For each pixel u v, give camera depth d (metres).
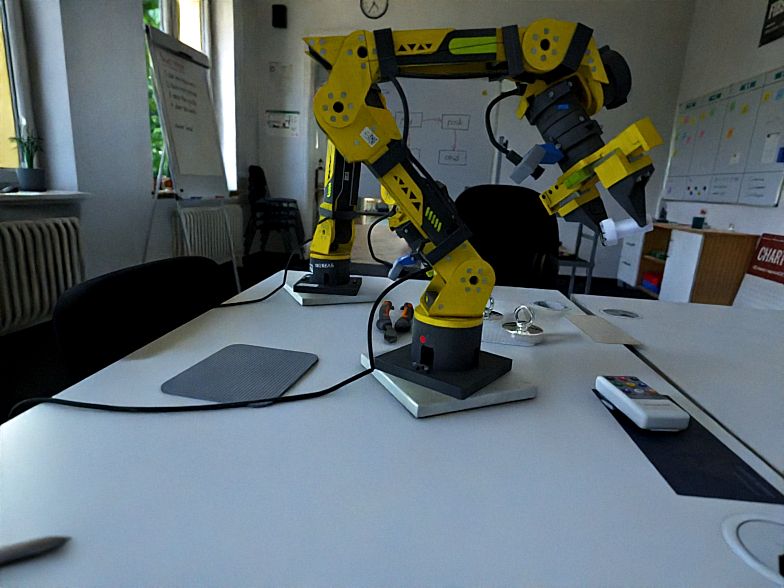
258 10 5.393
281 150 5.726
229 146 5.144
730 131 4.008
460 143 3.035
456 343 0.602
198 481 0.416
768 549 0.373
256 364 0.671
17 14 2.746
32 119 2.902
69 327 0.641
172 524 0.364
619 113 5.165
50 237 2.727
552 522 0.390
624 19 4.955
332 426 0.522
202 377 0.618
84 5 2.950
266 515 0.379
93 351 0.659
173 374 0.632
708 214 4.266
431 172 3.099
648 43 4.977
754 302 3.406
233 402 0.550
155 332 0.845
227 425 0.512
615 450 0.507
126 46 3.348
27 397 2.055
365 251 6.995
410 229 0.859
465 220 1.810
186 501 0.390
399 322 0.859
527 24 5.080
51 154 2.992
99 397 0.557
